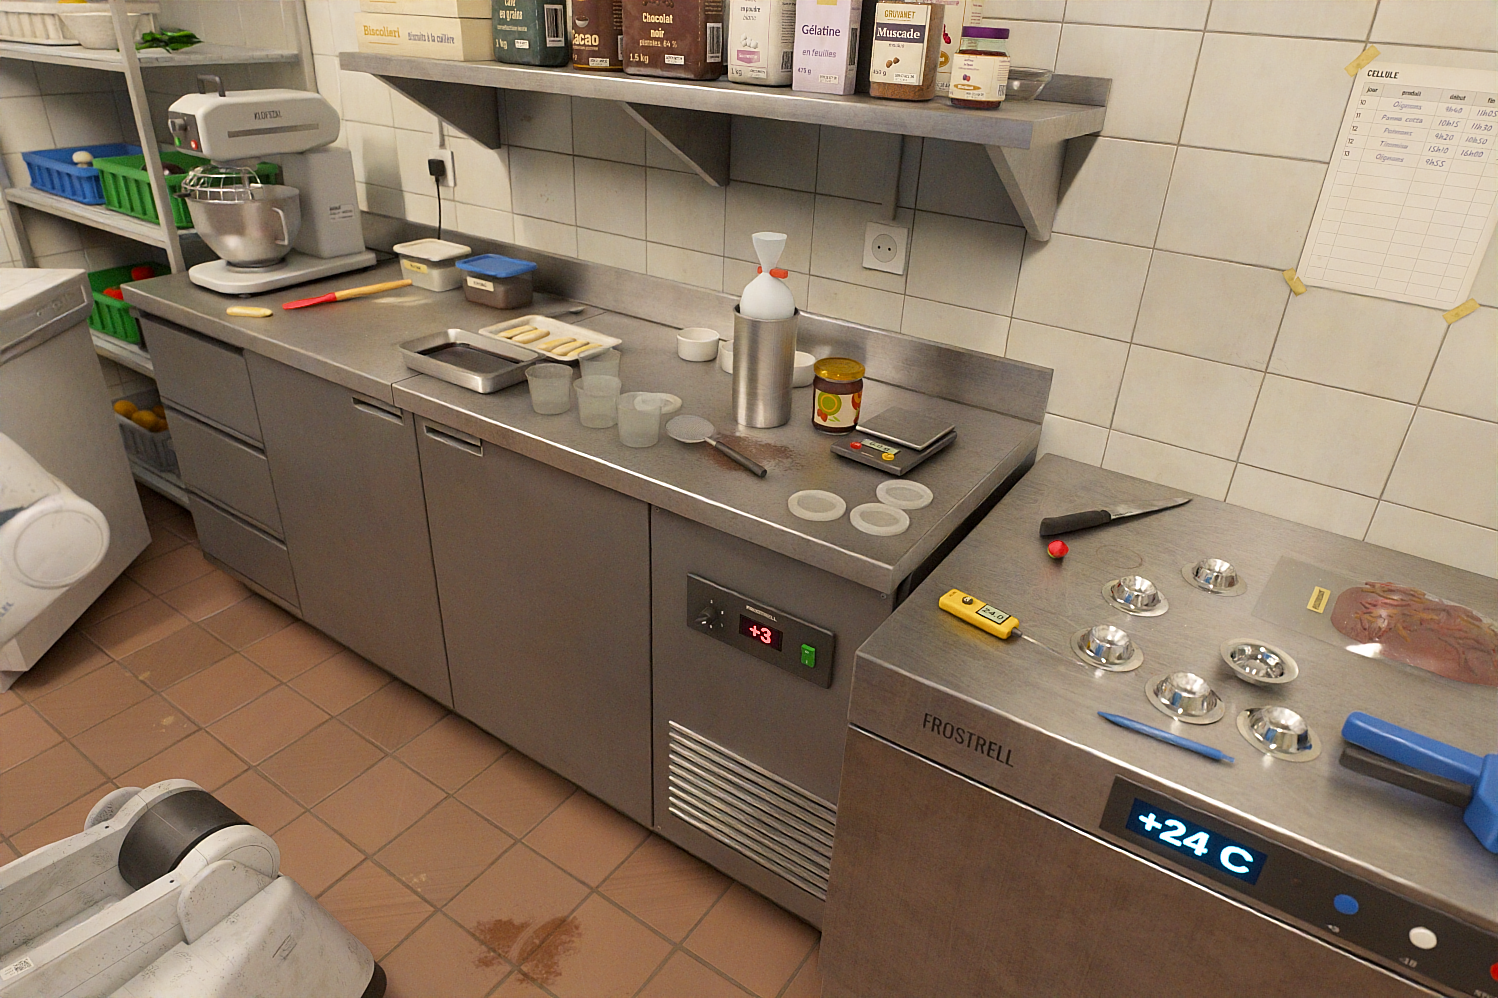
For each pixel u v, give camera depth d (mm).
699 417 1523
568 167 2034
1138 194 1416
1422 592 1229
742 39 1405
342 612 2164
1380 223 1255
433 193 2311
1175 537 1394
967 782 1093
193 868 1257
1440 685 1101
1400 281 1266
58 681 2253
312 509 2059
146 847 1294
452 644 1932
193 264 3122
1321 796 933
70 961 1127
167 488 2807
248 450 2132
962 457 1494
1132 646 1141
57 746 2063
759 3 1370
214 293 2108
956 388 1694
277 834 1880
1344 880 871
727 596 1401
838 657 1333
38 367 2212
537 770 2071
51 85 2722
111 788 1965
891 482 1405
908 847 1189
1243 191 1335
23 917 1228
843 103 1269
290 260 2251
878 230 1670
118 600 2560
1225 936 971
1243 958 969
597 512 1512
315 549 2123
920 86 1288
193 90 2741
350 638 2191
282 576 2277
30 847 1819
